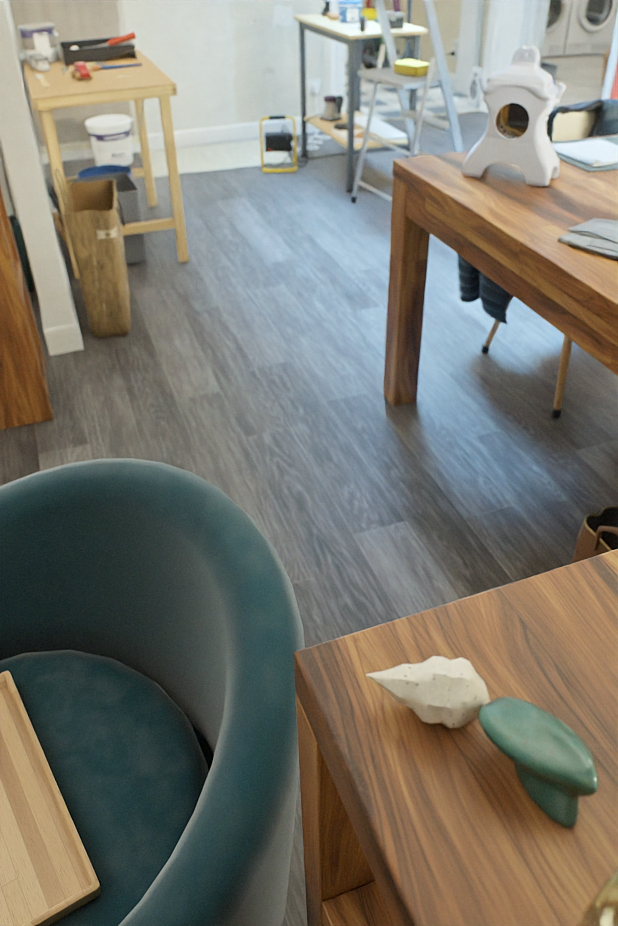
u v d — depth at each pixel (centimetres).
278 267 331.5
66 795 93.8
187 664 104.6
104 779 95.6
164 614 104.2
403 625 50.6
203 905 63.2
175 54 460.6
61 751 98.8
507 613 51.2
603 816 39.7
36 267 253.7
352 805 42.6
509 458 219.2
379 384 252.6
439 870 37.7
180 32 454.3
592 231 152.4
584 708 45.1
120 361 268.1
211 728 105.5
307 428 233.0
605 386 249.5
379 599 177.0
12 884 84.3
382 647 49.1
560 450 221.8
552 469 214.8
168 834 89.8
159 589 102.1
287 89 496.2
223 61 472.5
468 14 574.4
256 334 282.2
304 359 266.7
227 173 443.8
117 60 337.2
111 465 101.1
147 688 107.1
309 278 321.6
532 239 154.6
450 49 622.1
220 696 91.7
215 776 70.2
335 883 63.1
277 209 391.6
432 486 209.7
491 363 262.5
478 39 576.0
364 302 302.2
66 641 117.1
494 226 162.1
